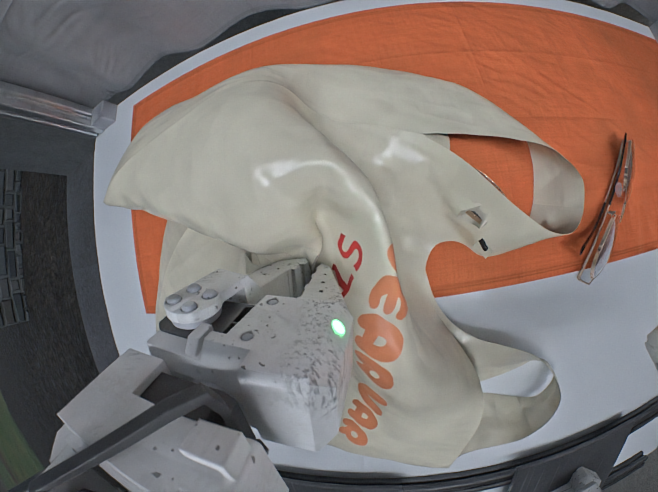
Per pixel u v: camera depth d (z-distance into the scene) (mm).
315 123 147
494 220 134
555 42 140
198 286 92
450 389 124
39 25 85
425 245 180
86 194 1554
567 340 158
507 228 131
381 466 200
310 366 61
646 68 105
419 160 149
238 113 106
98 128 248
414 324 134
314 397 58
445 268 180
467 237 161
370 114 151
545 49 144
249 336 73
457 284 179
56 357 2313
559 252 158
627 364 137
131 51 198
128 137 246
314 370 60
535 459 155
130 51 197
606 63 125
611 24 111
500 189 164
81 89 209
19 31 71
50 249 2183
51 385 2623
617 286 143
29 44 92
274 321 80
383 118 149
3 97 102
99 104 228
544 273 162
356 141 154
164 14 153
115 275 261
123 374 56
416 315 152
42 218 2236
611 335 144
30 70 126
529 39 147
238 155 103
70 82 187
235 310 93
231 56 209
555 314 161
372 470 202
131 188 126
